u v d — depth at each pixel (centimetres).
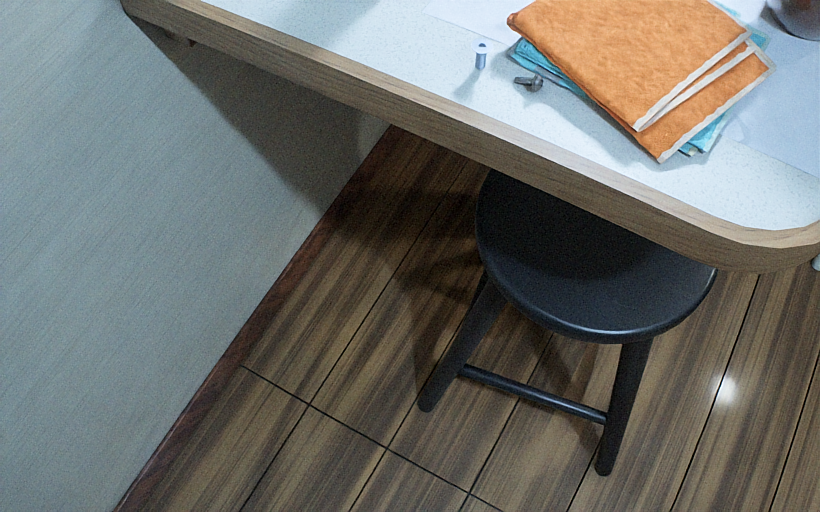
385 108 52.7
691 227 45.5
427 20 55.1
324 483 110.1
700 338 120.8
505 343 121.0
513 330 122.1
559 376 118.0
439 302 124.8
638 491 108.7
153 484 108.5
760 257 45.6
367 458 111.9
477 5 55.9
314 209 120.8
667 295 75.6
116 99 65.2
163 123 73.5
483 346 120.8
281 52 53.5
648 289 76.0
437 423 114.5
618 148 49.0
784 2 51.8
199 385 110.3
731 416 114.1
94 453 89.7
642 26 52.0
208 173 85.9
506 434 113.5
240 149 90.2
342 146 119.3
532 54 51.6
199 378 109.2
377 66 52.8
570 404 99.0
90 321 77.0
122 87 65.2
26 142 57.4
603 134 49.6
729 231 44.9
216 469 111.1
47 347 71.9
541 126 50.0
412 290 125.9
